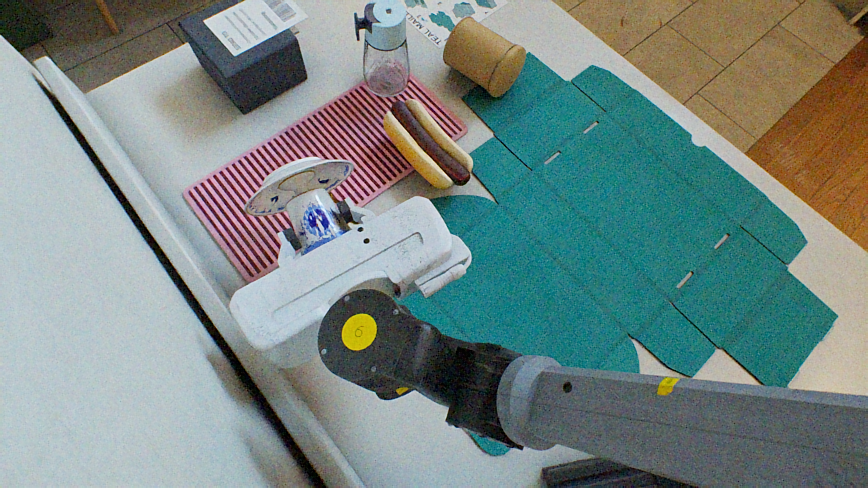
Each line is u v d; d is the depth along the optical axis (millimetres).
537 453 466
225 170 568
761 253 570
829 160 1588
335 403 473
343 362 262
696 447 174
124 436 188
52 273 232
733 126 1621
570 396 235
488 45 586
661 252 562
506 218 567
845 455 138
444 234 382
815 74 1747
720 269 557
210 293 440
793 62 1765
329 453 396
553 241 558
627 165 609
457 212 566
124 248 380
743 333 527
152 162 571
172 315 370
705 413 177
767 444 156
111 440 178
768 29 1829
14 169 284
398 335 261
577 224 570
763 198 602
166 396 252
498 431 271
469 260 383
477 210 569
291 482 345
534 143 614
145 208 471
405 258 372
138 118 595
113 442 178
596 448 213
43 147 374
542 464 462
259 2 586
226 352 447
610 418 210
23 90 449
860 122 1665
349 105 619
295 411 404
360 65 653
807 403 152
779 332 530
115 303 279
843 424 142
